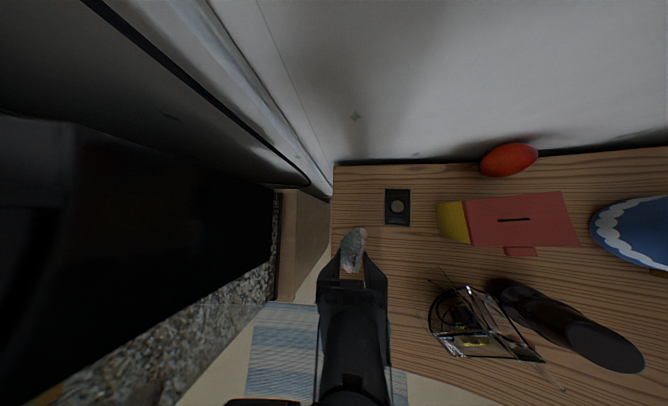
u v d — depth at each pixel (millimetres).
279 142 277
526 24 123
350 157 339
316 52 127
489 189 312
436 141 264
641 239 263
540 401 291
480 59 138
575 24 130
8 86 225
